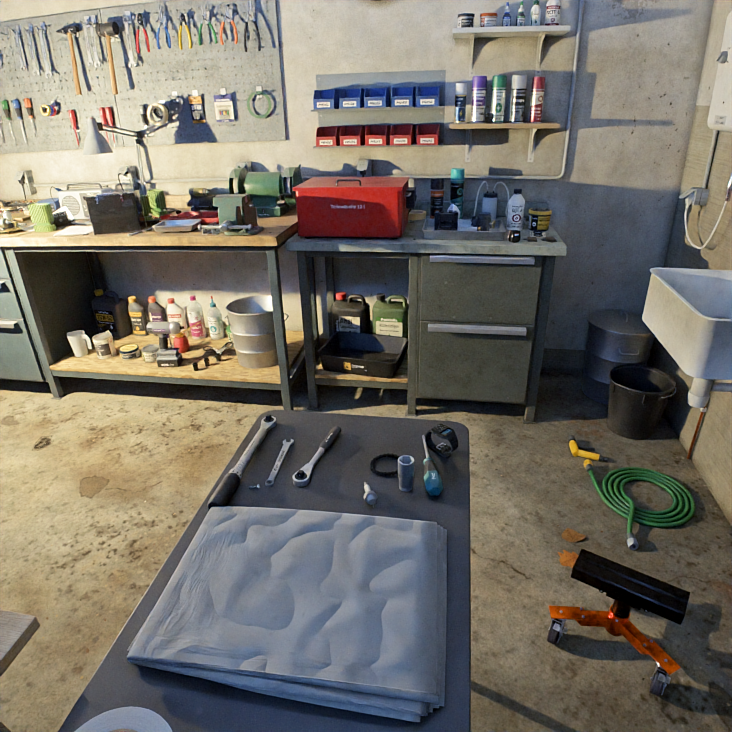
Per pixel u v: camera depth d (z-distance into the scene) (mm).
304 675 624
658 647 1334
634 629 1392
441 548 817
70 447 2407
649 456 2230
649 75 2248
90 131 2363
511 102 2313
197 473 2217
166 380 2650
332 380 2579
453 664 657
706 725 1231
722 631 1464
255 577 764
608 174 2462
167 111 2602
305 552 805
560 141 2434
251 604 722
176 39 2490
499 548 1798
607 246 2612
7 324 2593
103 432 2517
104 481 2178
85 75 2635
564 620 1447
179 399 2789
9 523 1953
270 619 699
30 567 1756
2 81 2714
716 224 1965
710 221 2116
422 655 652
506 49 2301
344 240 2232
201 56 2509
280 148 2664
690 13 2114
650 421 2284
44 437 2487
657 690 1282
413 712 591
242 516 876
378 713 593
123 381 2993
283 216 2553
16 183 2989
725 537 1792
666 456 2225
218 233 2251
